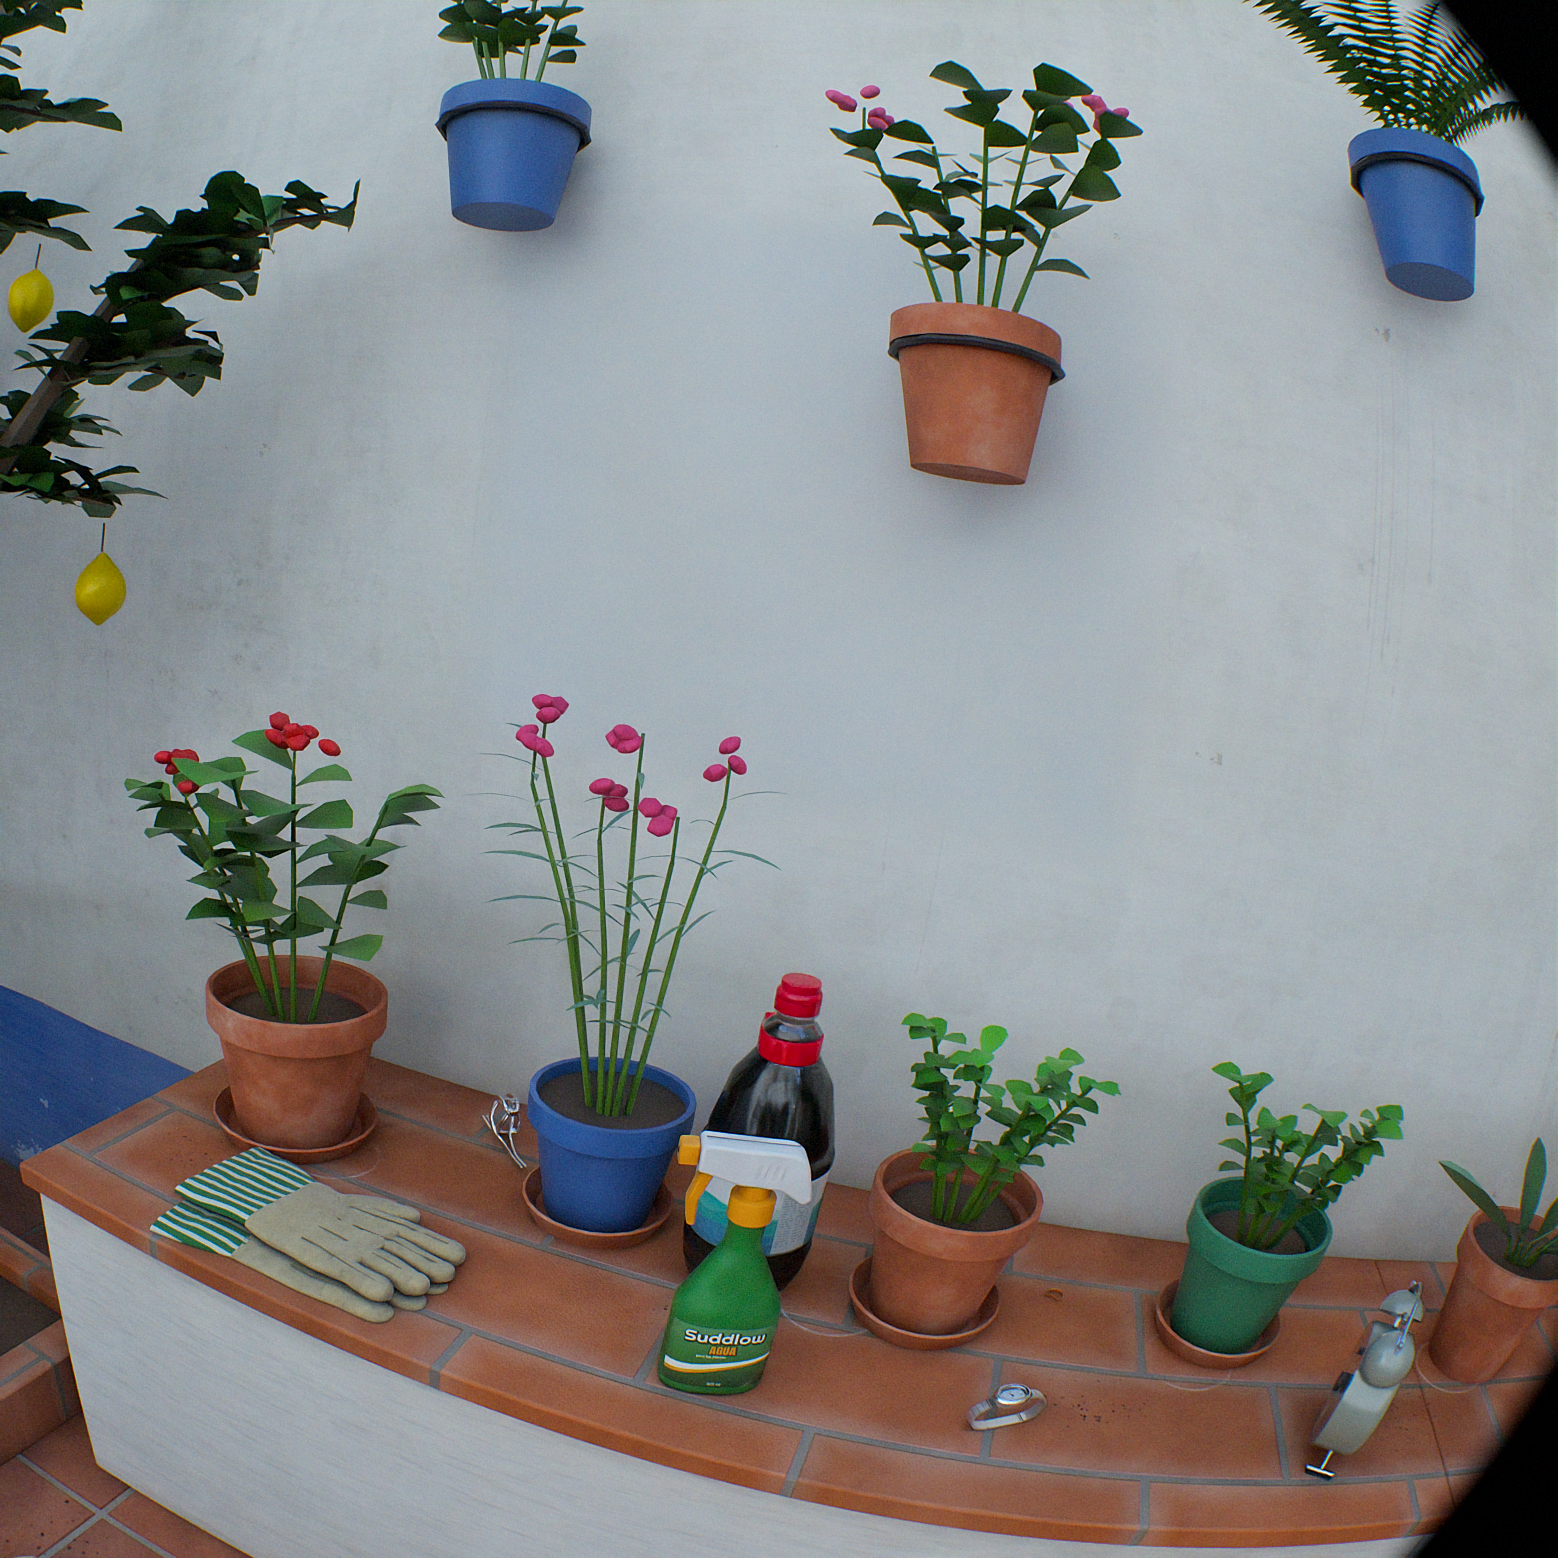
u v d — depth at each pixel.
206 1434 0.895
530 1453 0.732
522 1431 0.732
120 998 1.430
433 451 1.127
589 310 1.038
